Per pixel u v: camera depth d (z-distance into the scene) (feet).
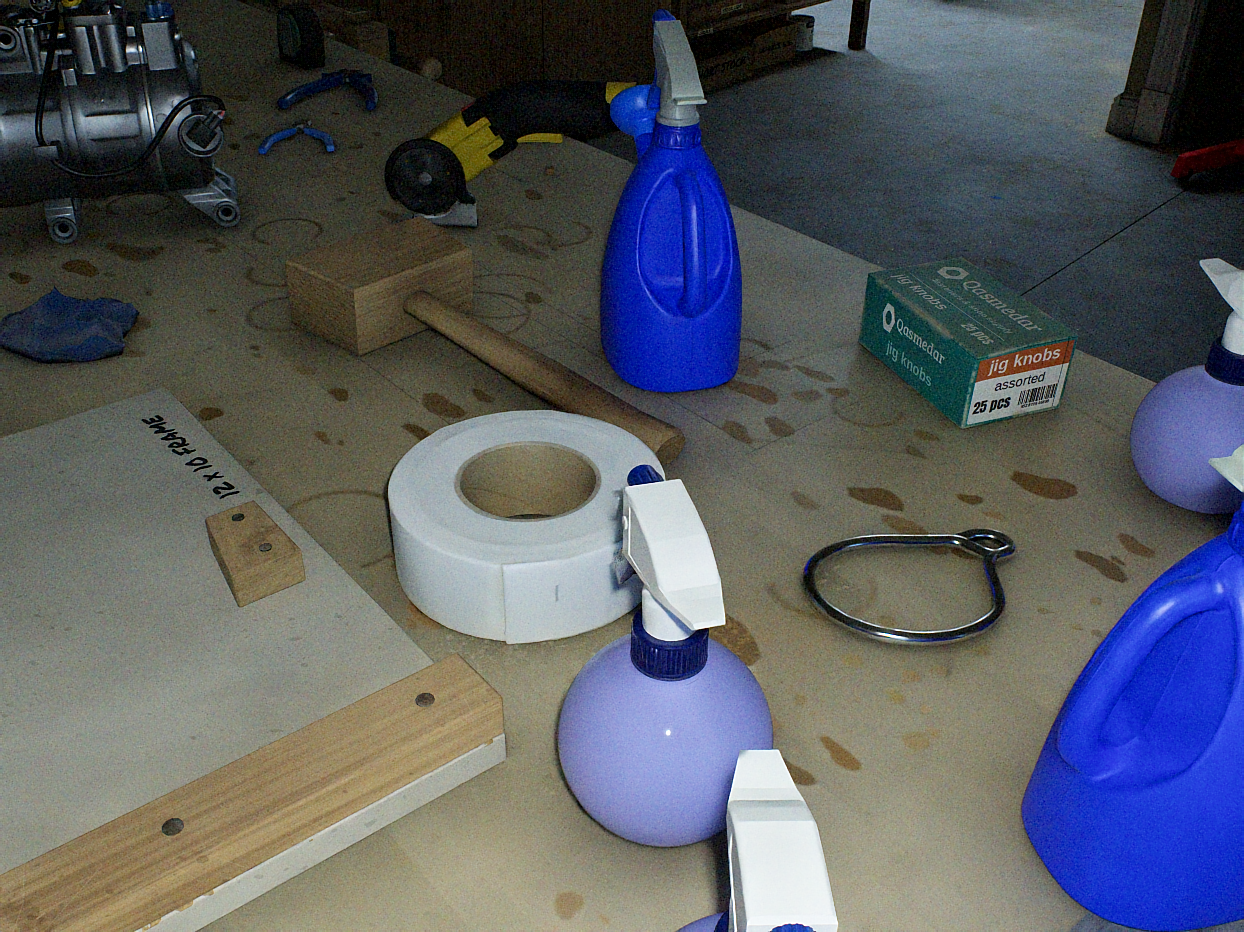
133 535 2.298
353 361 3.005
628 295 2.808
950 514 2.496
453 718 1.803
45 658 2.010
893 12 18.327
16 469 2.479
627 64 13.025
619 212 2.814
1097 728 1.574
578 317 3.224
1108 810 1.609
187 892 1.603
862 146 13.082
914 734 1.977
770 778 1.290
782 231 3.738
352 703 1.826
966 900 1.709
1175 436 2.420
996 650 2.150
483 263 3.506
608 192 3.994
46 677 1.972
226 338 3.099
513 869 1.744
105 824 1.627
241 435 2.711
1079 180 12.320
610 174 4.136
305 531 2.318
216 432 2.720
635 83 3.519
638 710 1.662
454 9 11.063
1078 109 14.360
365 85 4.823
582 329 3.166
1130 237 11.084
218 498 2.403
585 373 2.970
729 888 1.722
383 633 2.077
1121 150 13.135
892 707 2.028
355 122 4.572
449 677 1.876
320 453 2.654
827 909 1.097
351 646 2.048
